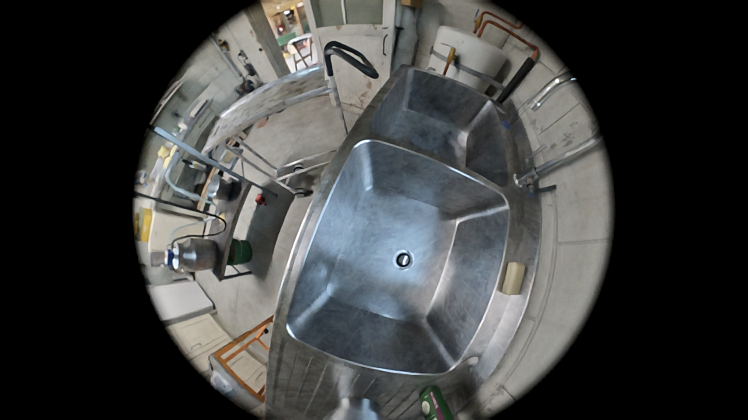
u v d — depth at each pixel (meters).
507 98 0.372
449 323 0.311
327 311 0.374
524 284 0.194
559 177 0.160
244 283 1.009
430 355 0.254
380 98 0.360
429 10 0.269
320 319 0.319
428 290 0.479
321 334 0.259
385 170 0.439
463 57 0.334
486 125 0.452
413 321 0.447
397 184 0.503
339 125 1.429
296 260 0.253
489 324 0.206
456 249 0.477
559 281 0.108
